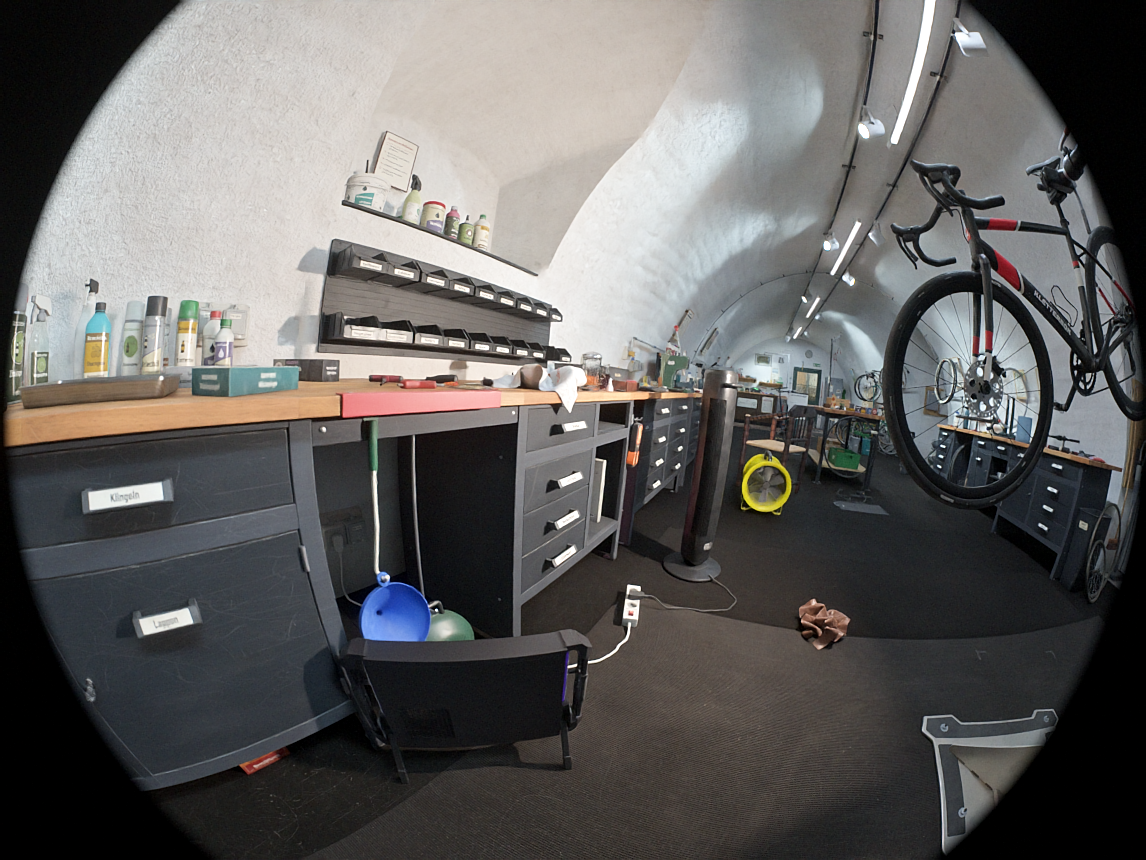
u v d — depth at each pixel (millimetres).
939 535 1623
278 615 365
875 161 1678
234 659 274
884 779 280
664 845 317
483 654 501
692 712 722
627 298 2835
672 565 1582
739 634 1062
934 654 628
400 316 1197
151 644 147
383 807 335
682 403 2572
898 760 311
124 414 156
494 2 692
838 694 656
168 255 423
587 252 2068
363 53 523
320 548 446
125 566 145
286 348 887
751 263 4119
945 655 591
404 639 569
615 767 552
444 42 845
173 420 222
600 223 1967
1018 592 626
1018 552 964
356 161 1154
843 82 1033
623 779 514
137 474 184
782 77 1174
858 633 919
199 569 257
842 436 6781
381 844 236
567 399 1008
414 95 1133
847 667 760
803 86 1207
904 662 669
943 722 324
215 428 293
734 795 420
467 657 487
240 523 326
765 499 2360
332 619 454
